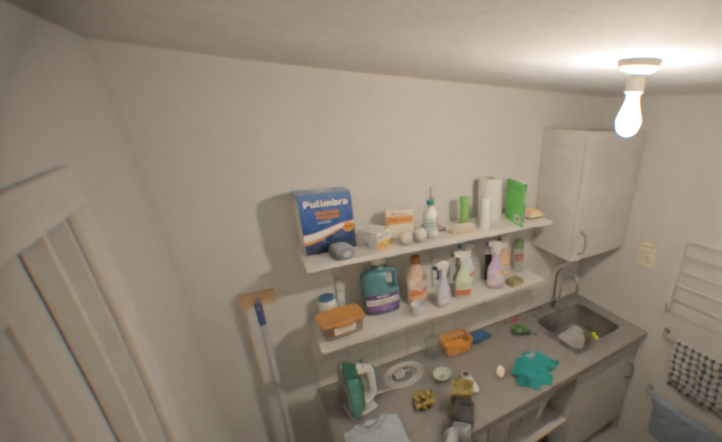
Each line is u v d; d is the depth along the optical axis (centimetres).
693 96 173.0
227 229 122.3
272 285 137.2
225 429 138.9
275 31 65.5
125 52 96.4
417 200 162.0
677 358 197.5
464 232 159.0
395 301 157.1
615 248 228.0
